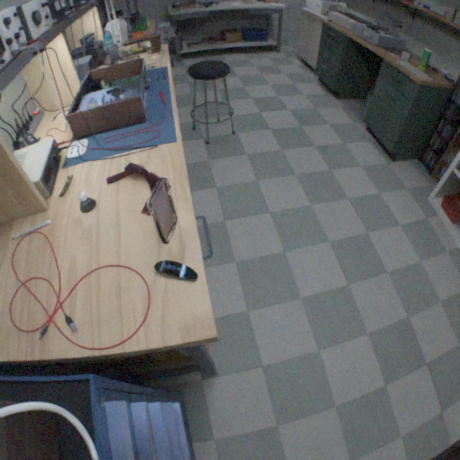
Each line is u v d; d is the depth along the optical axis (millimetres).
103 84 1010
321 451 988
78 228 626
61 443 340
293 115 2440
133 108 808
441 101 1560
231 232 1698
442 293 1385
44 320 492
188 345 491
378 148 2166
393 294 1414
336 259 1564
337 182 1921
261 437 1052
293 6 3347
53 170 711
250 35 3306
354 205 1795
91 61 1132
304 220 1733
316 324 1353
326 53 2459
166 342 473
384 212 1755
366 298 1414
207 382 1212
